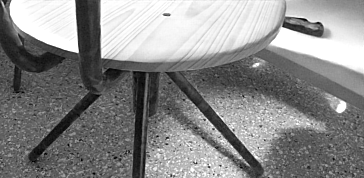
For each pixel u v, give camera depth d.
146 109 0.524
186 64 0.336
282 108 0.956
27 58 0.334
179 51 0.341
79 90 0.967
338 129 0.890
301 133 0.869
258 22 0.417
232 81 1.058
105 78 0.327
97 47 0.269
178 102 0.950
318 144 0.836
